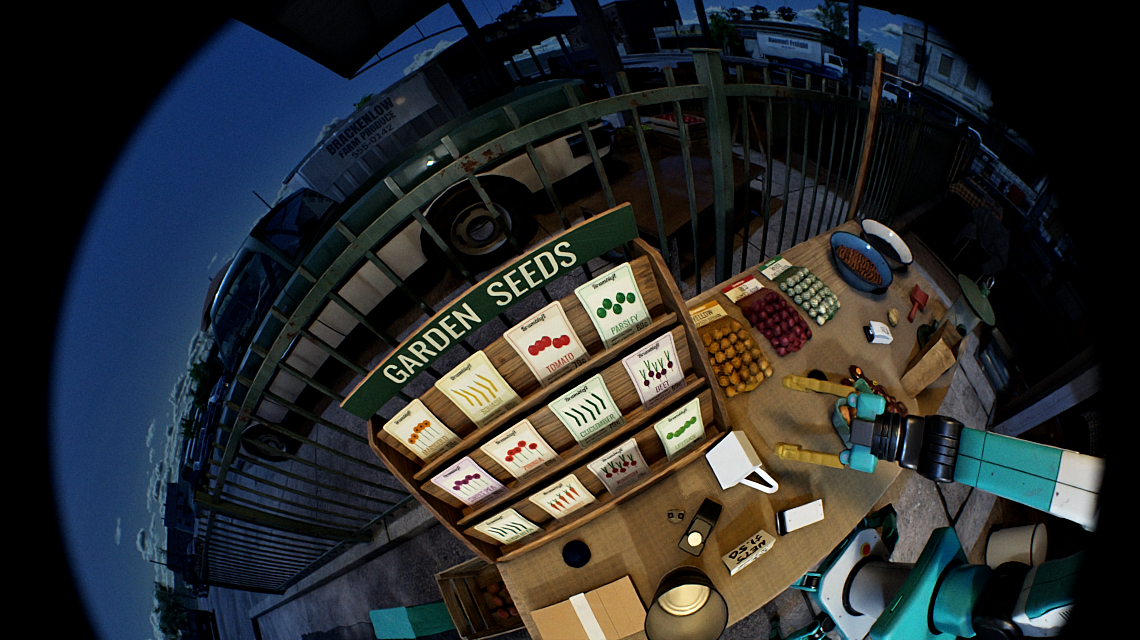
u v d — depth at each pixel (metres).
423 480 0.472
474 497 0.503
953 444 0.132
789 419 0.506
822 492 0.436
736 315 0.614
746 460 0.443
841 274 0.543
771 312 0.548
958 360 0.322
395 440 0.435
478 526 0.495
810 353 0.528
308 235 1.394
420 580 1.447
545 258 0.353
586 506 0.547
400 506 1.335
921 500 0.734
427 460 0.474
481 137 1.202
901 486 0.824
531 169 1.548
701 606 0.442
